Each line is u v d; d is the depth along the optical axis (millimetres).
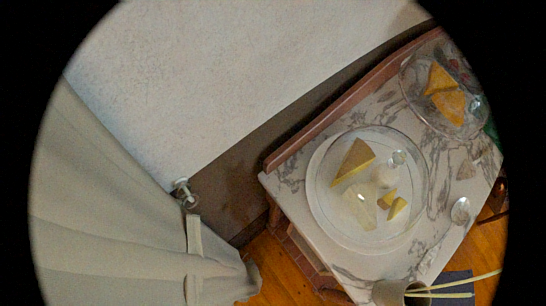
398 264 501
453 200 547
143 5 153
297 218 531
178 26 191
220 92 300
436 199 547
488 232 1349
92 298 139
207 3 191
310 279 1064
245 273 1109
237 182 576
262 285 1264
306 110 532
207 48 233
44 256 100
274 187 553
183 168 374
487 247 1319
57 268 112
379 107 626
